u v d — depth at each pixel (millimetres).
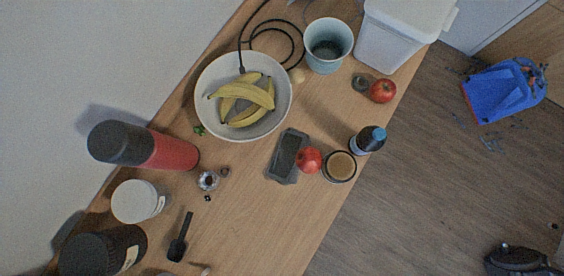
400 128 1523
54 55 302
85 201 494
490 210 1411
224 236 548
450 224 1396
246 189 570
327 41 605
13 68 268
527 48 1346
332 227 1397
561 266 1324
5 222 352
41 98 314
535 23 1203
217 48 610
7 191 333
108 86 402
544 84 1102
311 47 566
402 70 634
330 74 633
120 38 375
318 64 572
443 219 1402
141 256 522
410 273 1340
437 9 438
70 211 469
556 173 1455
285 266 534
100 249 421
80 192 469
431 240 1378
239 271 532
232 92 533
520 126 1507
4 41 247
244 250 541
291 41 648
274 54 646
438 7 439
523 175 1454
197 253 540
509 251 1254
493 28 1364
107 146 326
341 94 620
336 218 1408
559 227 1384
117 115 454
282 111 560
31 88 297
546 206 1412
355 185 1448
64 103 348
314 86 625
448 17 447
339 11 674
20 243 396
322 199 565
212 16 545
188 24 492
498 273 1213
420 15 435
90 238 425
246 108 605
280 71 561
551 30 1184
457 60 1625
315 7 678
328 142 594
